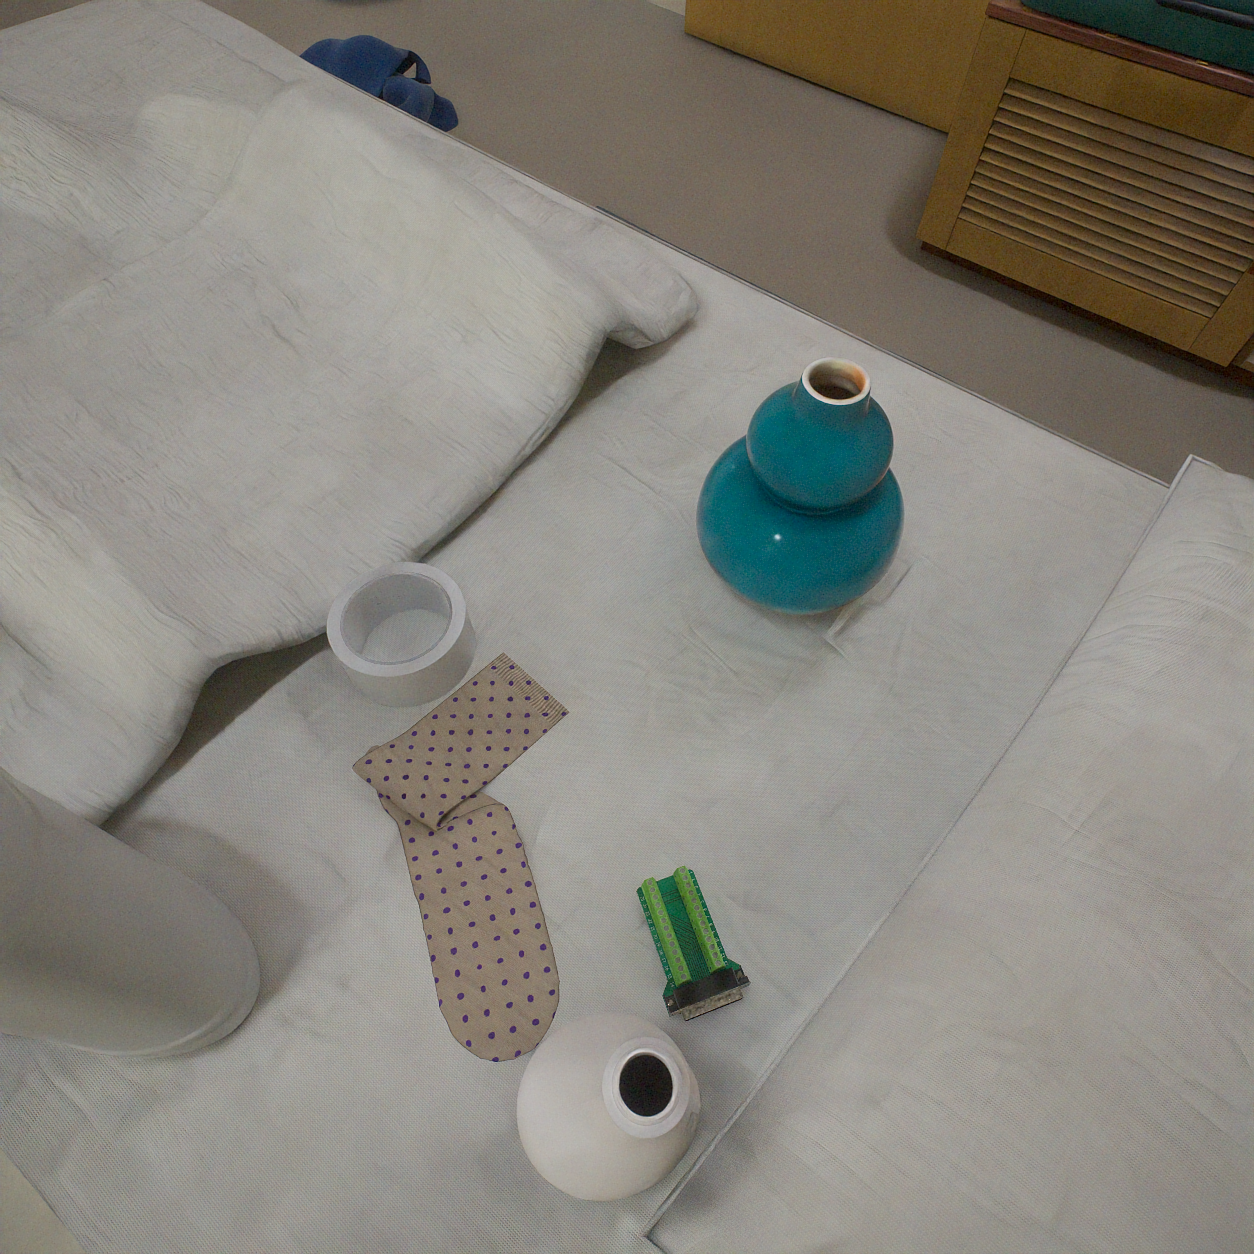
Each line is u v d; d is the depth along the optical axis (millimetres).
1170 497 654
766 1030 511
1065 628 664
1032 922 425
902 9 2069
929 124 2202
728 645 655
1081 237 1654
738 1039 509
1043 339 1783
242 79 1050
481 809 581
